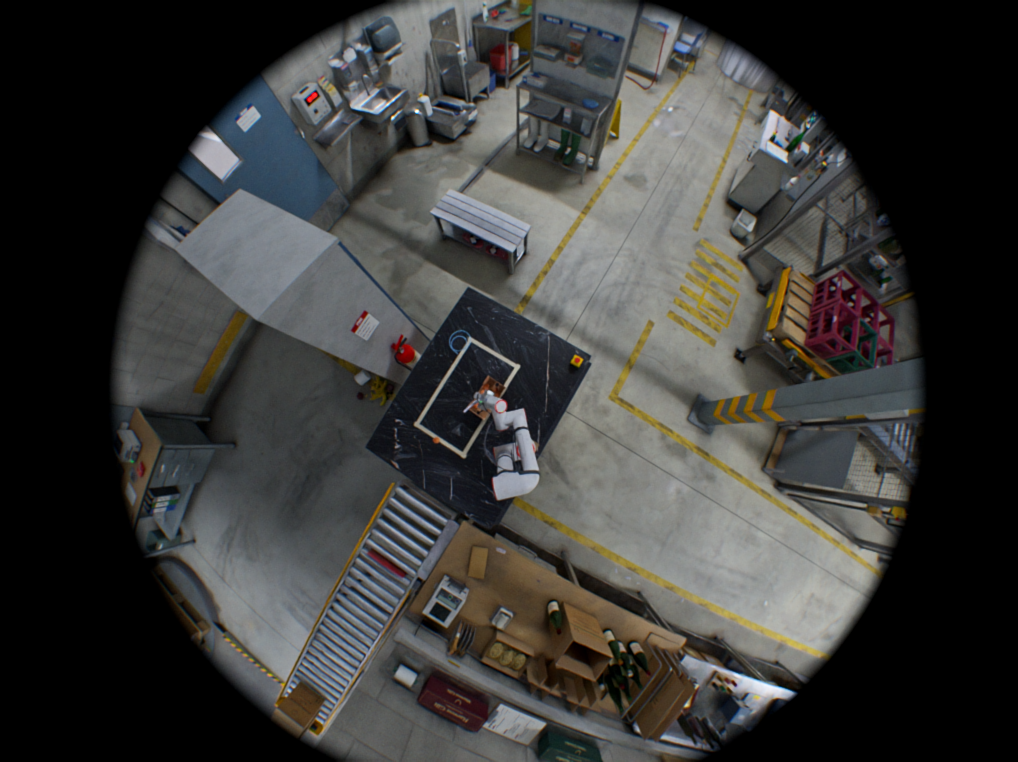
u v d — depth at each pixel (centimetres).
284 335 289.6
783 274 247.5
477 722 107.9
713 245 306.9
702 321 291.9
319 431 274.1
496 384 203.7
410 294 295.5
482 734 111.8
